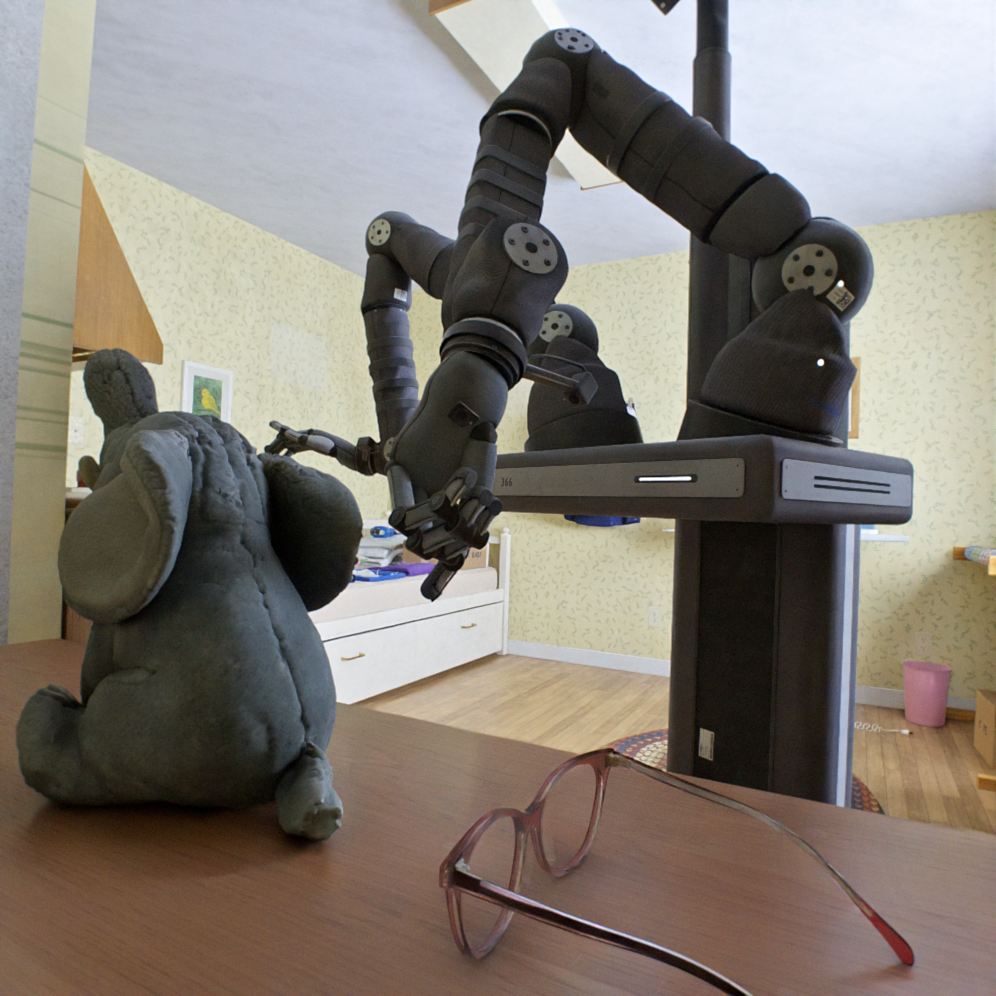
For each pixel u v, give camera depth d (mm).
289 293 3937
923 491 3267
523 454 872
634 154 700
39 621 784
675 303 3874
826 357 643
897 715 3164
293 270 3960
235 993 219
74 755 341
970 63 2140
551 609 4187
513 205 634
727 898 286
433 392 471
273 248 3819
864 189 3034
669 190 698
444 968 237
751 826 355
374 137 2760
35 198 767
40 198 772
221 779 330
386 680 3215
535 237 519
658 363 3912
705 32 886
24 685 565
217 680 332
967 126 2494
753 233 660
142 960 233
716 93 876
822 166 2852
